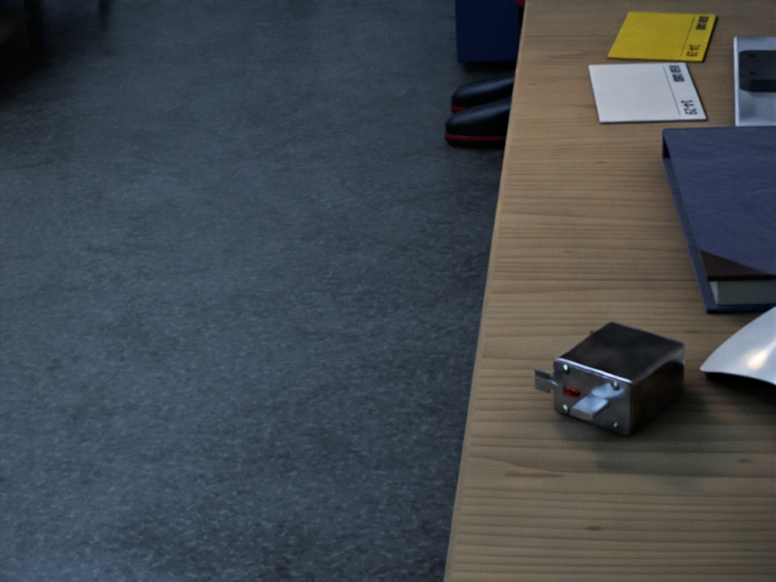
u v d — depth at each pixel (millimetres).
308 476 2426
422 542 2254
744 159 992
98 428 2586
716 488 704
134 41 4544
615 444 741
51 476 2460
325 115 3892
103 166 3657
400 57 4280
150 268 3138
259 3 4836
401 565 2207
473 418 770
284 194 3448
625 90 1182
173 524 2325
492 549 671
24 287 3087
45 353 2833
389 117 3856
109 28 4678
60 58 4435
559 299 881
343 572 2199
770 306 853
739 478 710
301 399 2641
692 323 847
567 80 1216
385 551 2239
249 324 2897
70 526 2332
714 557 657
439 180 3476
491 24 4064
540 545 672
